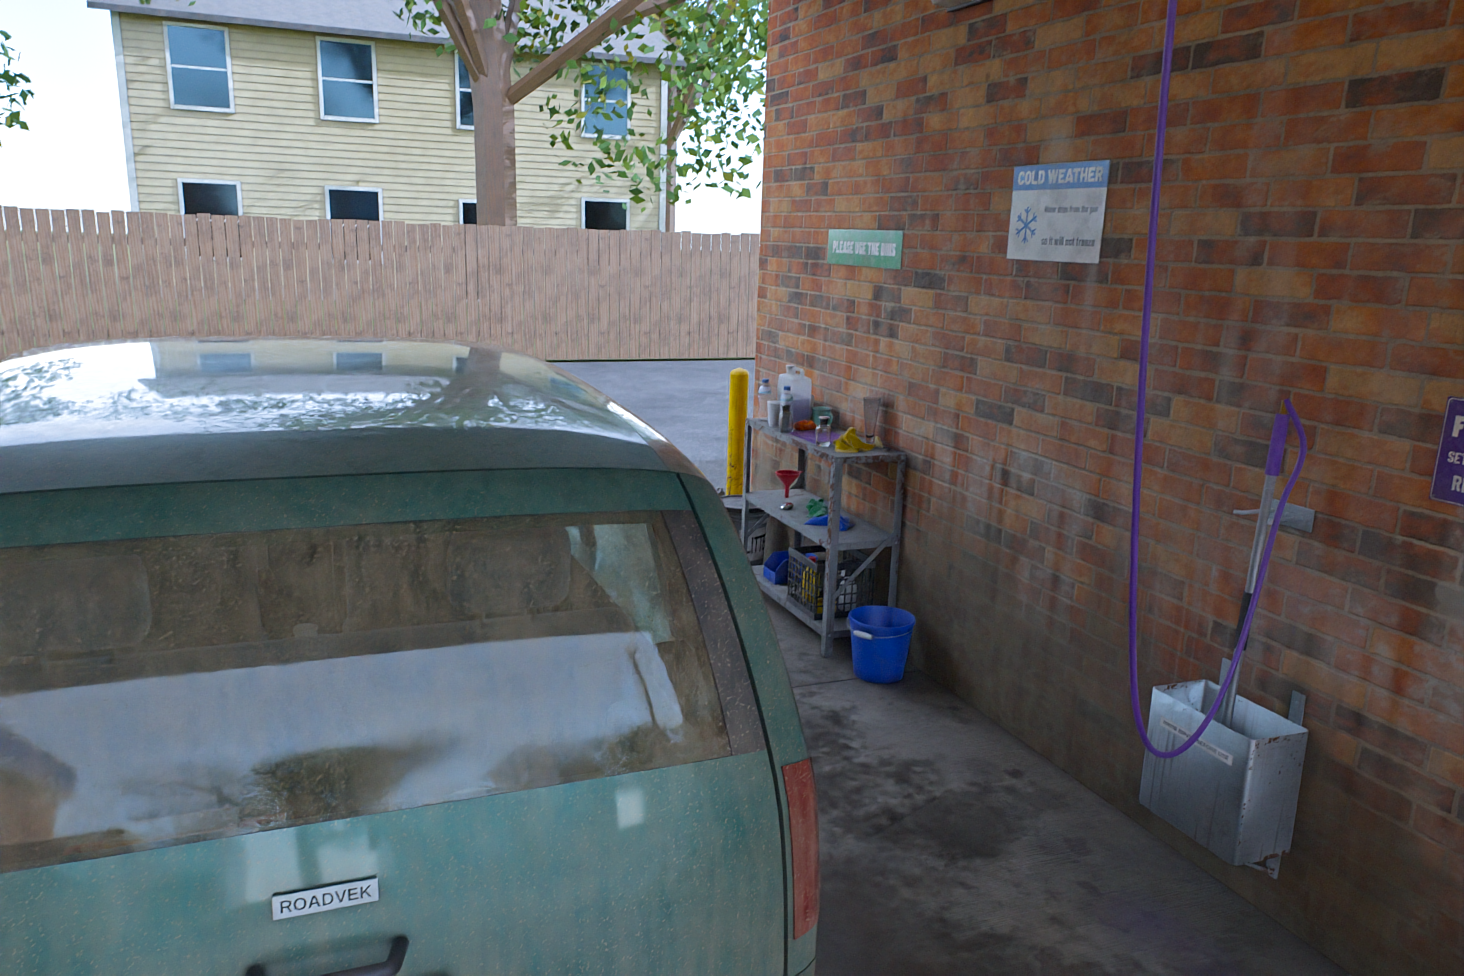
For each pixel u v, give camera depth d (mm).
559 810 1600
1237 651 2913
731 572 1790
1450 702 2600
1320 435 2875
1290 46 2901
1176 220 3288
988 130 4118
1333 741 2895
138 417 1801
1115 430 3575
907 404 4760
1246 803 2915
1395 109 2645
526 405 2070
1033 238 3902
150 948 1409
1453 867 2621
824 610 4853
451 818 1544
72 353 2510
